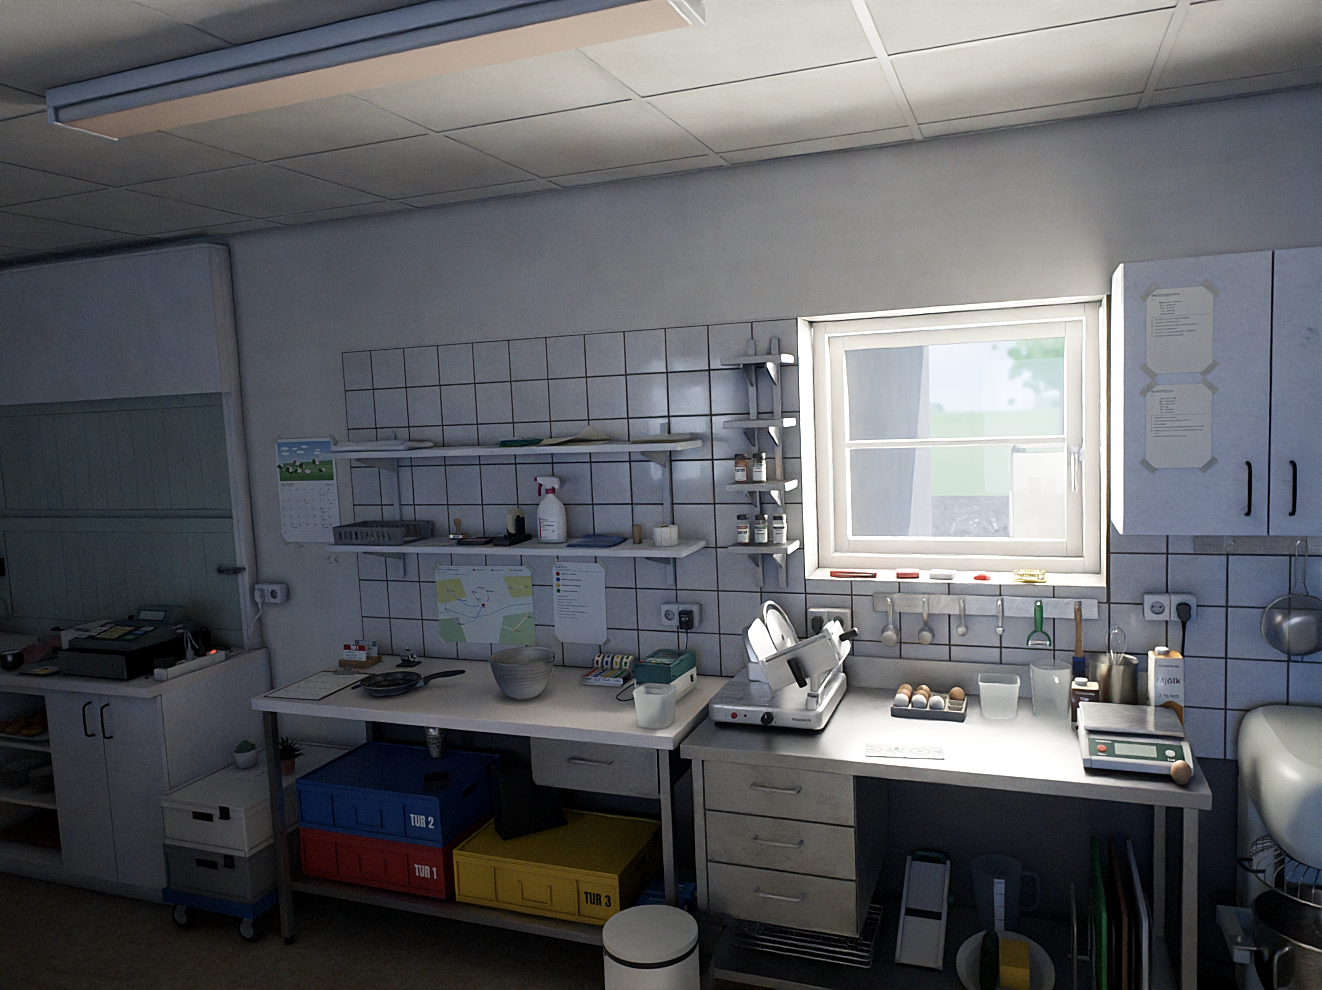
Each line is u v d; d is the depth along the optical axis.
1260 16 2.007
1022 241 2.794
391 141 2.628
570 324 3.344
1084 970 2.650
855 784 2.514
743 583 3.212
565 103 2.378
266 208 3.398
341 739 3.910
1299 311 2.285
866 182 2.934
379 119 2.441
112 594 4.233
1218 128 2.589
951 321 3.080
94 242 3.870
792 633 3.038
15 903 3.739
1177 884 2.826
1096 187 2.710
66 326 4.067
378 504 3.719
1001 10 1.916
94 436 4.200
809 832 2.553
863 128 2.716
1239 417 2.353
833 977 2.668
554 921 3.024
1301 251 2.271
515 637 3.556
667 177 3.161
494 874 3.100
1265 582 2.660
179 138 2.516
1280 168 2.548
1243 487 2.365
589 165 2.995
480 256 3.444
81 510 4.272
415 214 3.523
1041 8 1.914
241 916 3.320
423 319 3.558
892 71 2.238
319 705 3.156
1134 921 2.539
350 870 3.322
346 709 3.116
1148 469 2.436
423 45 1.775
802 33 1.991
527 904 3.070
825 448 3.270
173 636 3.753
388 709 3.071
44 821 4.170
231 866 3.324
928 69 2.245
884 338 3.200
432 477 3.614
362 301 3.647
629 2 1.625
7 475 4.429
